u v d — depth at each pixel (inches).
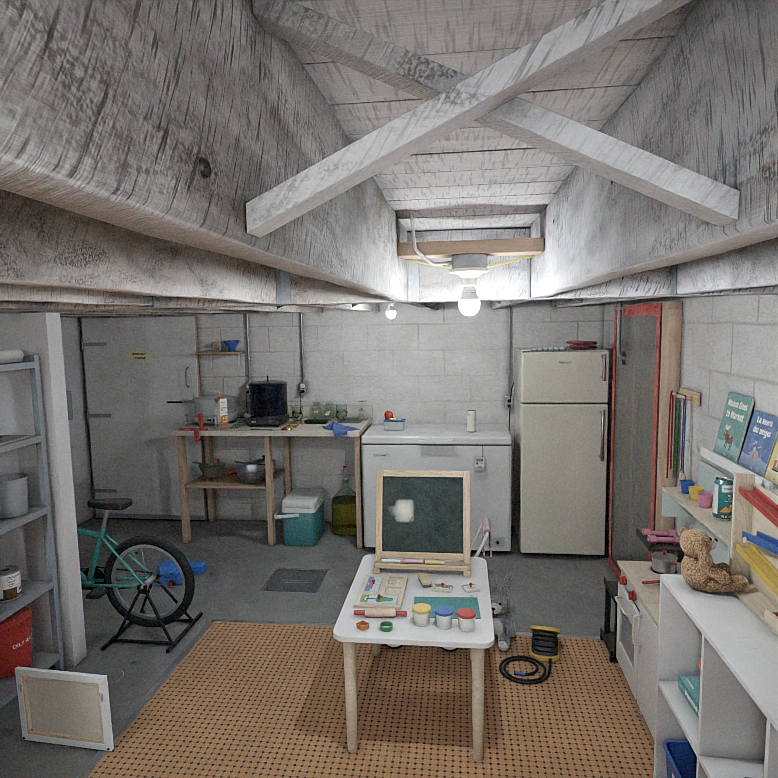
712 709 67.79
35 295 61.76
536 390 159.65
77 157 11.42
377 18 23.89
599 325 180.68
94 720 93.92
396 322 188.21
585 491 161.06
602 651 118.44
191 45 16.27
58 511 113.71
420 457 166.53
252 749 93.11
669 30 25.36
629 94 32.69
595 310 180.34
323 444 195.69
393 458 167.52
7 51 9.60
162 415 198.86
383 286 56.14
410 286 82.32
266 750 92.84
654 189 20.36
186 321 194.12
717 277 64.20
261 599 143.96
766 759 53.38
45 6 10.60
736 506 77.18
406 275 78.94
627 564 109.47
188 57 16.09
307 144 28.83
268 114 23.00
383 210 56.49
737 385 93.17
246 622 132.51
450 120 19.11
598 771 87.27
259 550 174.89
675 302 116.12
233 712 102.04
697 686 78.13
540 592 144.83
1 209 33.33
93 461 203.89
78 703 94.19
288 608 139.18
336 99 32.63
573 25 18.22
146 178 13.85
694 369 110.32
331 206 33.71
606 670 112.07
